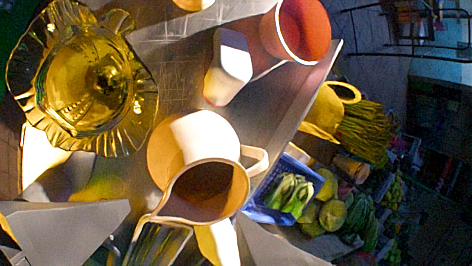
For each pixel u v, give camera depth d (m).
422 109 2.819
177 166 0.145
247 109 0.327
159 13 0.210
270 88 0.331
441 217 2.545
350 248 0.824
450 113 3.200
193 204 0.188
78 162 0.227
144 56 0.226
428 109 2.618
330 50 0.321
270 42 0.257
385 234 1.233
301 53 0.305
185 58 0.253
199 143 0.175
